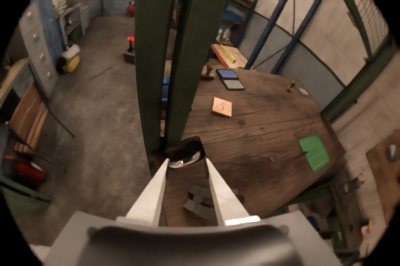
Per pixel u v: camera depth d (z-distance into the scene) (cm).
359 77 50.0
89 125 131.1
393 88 36.7
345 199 61.4
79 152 111.8
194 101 54.4
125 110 155.7
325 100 98.6
